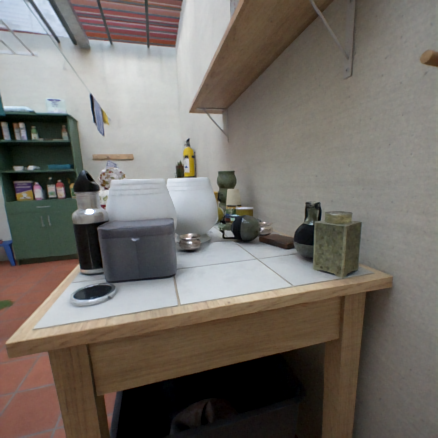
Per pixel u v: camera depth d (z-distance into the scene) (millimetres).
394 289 461
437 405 404
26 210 2853
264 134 930
